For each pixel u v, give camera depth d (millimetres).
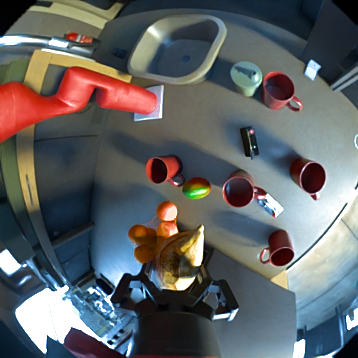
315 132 290
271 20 215
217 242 503
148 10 367
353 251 583
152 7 353
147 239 470
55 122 354
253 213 426
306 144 312
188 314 80
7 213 482
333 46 85
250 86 257
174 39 372
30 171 312
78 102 236
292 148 335
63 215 603
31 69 140
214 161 445
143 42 330
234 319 221
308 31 164
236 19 269
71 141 467
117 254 841
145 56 377
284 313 243
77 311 5428
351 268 572
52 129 357
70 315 6613
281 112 325
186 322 71
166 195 547
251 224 436
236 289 310
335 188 285
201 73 285
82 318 5162
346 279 592
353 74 91
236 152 410
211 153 443
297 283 921
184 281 176
